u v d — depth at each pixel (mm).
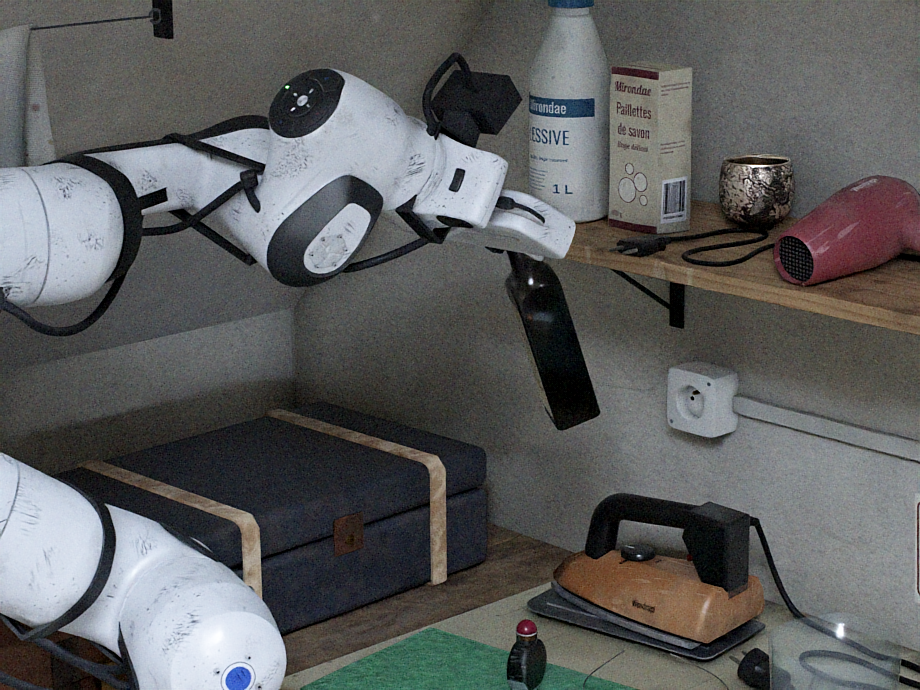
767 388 2462
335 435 2690
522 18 2634
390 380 2937
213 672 1684
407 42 2631
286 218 1860
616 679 2306
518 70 2655
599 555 2452
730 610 2355
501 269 2741
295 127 1838
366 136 1853
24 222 1706
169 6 1977
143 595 1758
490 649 2375
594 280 2627
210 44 2404
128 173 1866
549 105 2335
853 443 2374
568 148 2340
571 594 2482
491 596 2590
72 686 2124
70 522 1700
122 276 1897
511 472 2796
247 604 1718
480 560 2675
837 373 2386
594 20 2550
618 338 2616
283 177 1857
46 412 2815
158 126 2484
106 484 2523
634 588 2398
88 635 1795
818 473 2431
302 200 1860
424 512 2593
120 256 1795
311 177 1854
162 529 1819
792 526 2472
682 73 2278
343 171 1863
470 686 2282
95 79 2340
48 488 1705
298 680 2312
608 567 2436
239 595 1727
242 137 1934
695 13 2438
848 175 2326
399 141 1880
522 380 2750
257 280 2931
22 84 1879
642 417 2611
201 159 1924
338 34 2531
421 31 2627
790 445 2452
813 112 2345
